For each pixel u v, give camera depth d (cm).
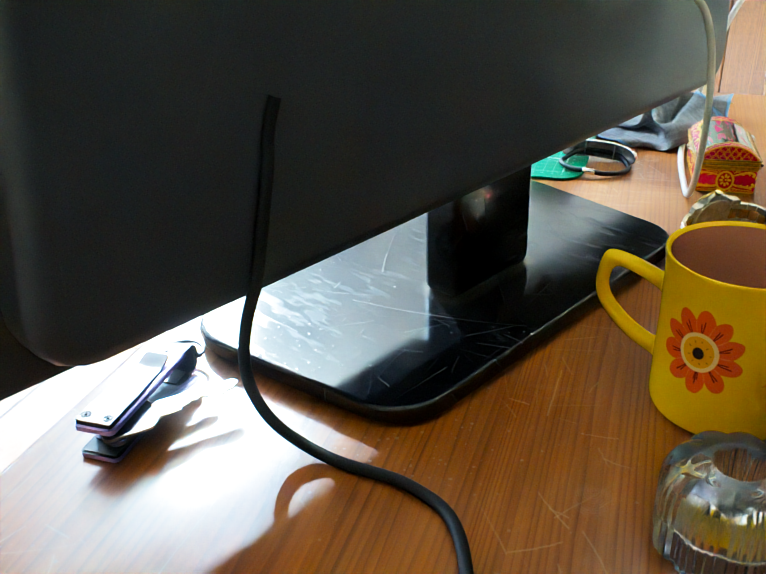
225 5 37.1
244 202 41.4
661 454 46.8
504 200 60.0
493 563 40.2
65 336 36.5
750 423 46.1
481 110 53.0
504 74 53.6
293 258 45.0
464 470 46.2
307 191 44.3
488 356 53.2
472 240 58.6
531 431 49.0
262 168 41.1
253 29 38.6
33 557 41.5
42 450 48.9
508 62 53.5
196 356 55.2
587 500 43.8
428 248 59.6
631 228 69.7
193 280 40.6
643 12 64.0
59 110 33.1
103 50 33.7
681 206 77.5
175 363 52.5
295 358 53.8
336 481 45.7
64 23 32.2
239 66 38.7
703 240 49.7
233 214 41.1
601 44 61.0
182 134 37.6
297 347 54.9
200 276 40.8
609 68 62.9
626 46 63.7
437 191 52.4
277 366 53.2
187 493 45.3
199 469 47.0
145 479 46.4
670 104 97.1
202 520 43.4
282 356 54.0
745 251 49.8
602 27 60.4
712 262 50.5
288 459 47.5
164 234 38.6
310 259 46.2
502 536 41.7
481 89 52.4
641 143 91.5
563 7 56.1
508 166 57.2
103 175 35.4
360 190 47.2
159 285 39.2
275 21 39.4
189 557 41.2
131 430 47.5
